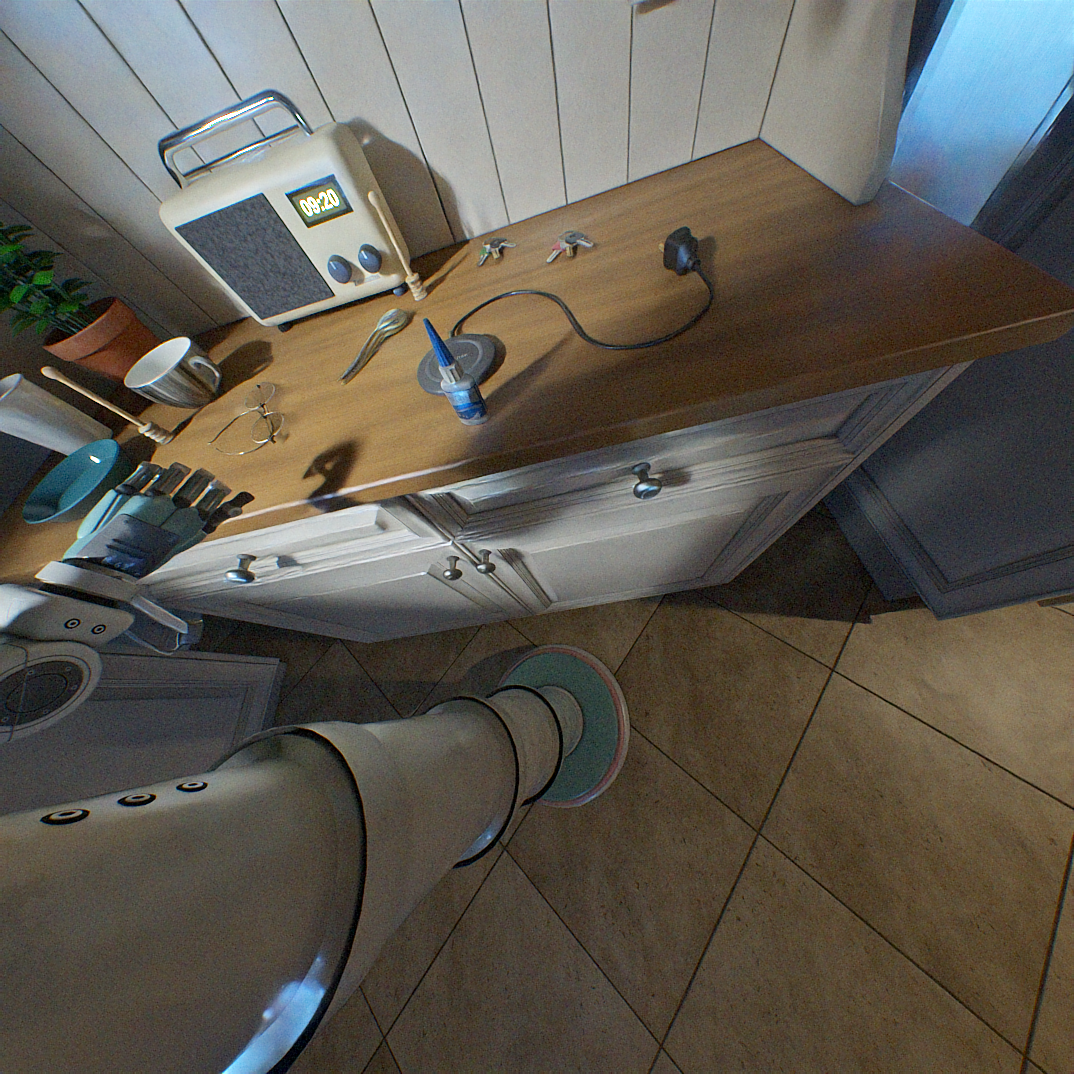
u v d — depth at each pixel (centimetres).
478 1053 69.9
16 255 38.3
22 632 18.9
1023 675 77.1
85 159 39.6
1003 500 61.0
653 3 34.8
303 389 41.9
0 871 7.1
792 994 64.3
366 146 41.2
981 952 61.7
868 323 26.8
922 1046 58.8
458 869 84.3
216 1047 9.0
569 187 46.7
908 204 32.1
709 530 56.9
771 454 39.3
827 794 75.5
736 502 49.5
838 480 46.1
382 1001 76.7
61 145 38.5
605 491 42.3
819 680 85.1
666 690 91.7
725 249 35.3
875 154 30.9
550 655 88.3
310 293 45.0
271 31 33.7
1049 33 36.7
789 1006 63.8
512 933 76.9
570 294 38.1
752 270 32.8
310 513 34.4
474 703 33.2
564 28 35.5
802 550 100.0
